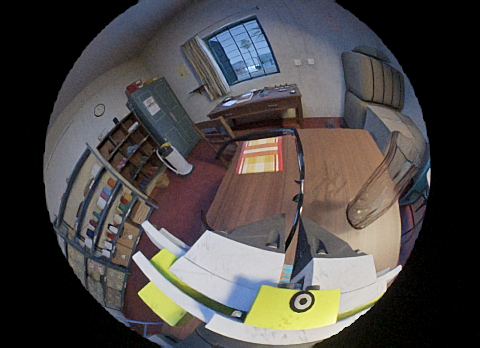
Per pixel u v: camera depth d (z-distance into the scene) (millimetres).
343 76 877
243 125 2289
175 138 2219
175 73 1687
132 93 1235
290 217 240
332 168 264
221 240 52
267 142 439
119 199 1470
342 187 219
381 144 465
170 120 2074
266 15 567
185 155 2478
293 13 396
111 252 815
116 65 829
